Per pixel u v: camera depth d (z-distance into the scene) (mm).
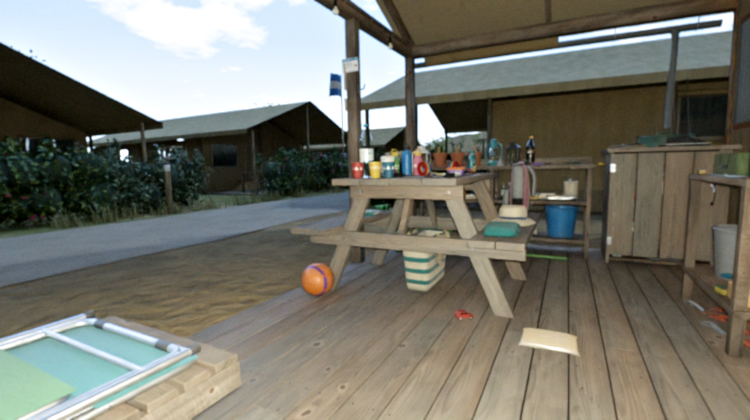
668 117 3425
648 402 1256
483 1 3480
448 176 2001
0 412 669
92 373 853
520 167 2505
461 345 1706
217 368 940
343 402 1312
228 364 971
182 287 2656
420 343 1736
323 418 1226
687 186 2708
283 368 1542
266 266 3179
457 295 2364
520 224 2205
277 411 1265
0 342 967
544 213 6148
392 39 3631
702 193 2672
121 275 2981
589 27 3309
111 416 742
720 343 1642
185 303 2337
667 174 2756
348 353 1656
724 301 1609
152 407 789
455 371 1490
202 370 914
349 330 1893
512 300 2252
